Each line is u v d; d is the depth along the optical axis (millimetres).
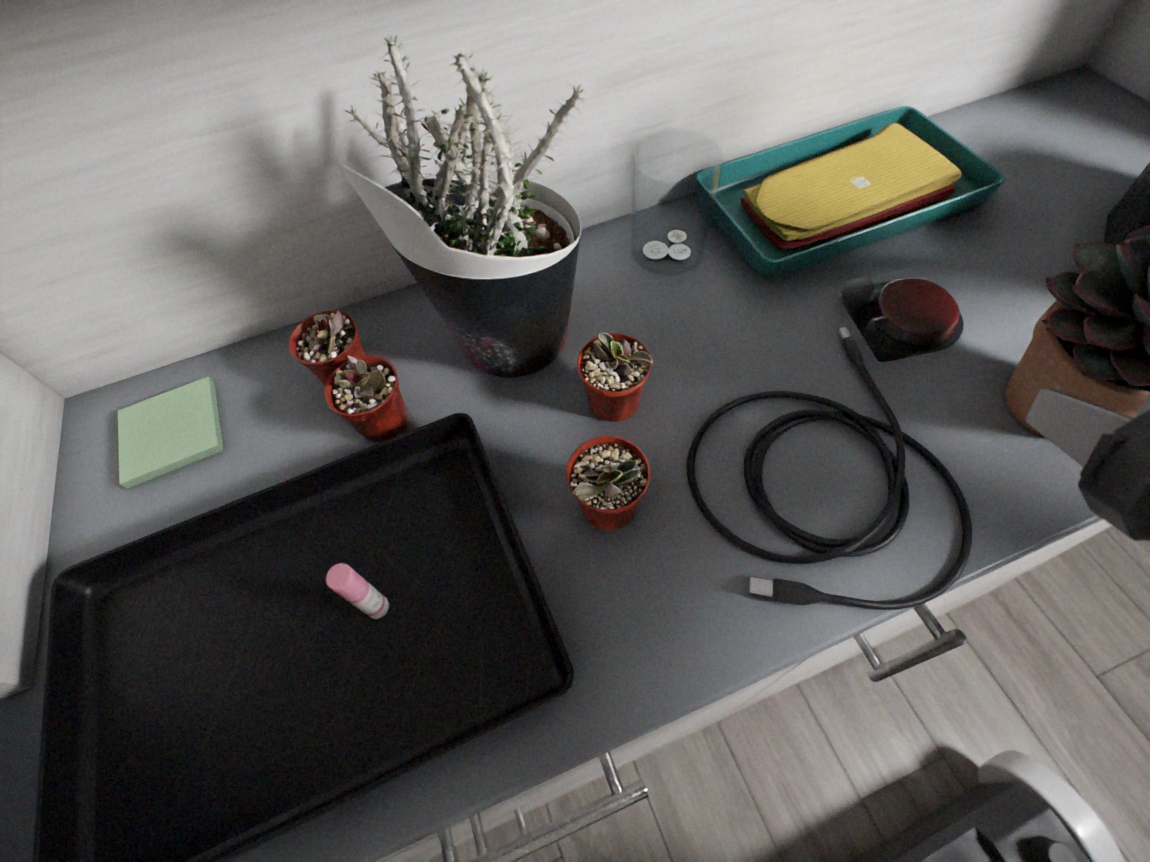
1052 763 1068
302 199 457
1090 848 848
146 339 501
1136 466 251
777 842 1035
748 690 650
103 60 348
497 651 374
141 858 329
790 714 1139
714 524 409
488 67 432
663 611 384
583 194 554
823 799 1063
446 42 409
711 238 567
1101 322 354
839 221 535
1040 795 897
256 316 524
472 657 373
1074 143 605
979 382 460
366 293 549
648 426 460
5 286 425
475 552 410
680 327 511
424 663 373
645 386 480
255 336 540
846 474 426
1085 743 1081
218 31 357
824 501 416
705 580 393
